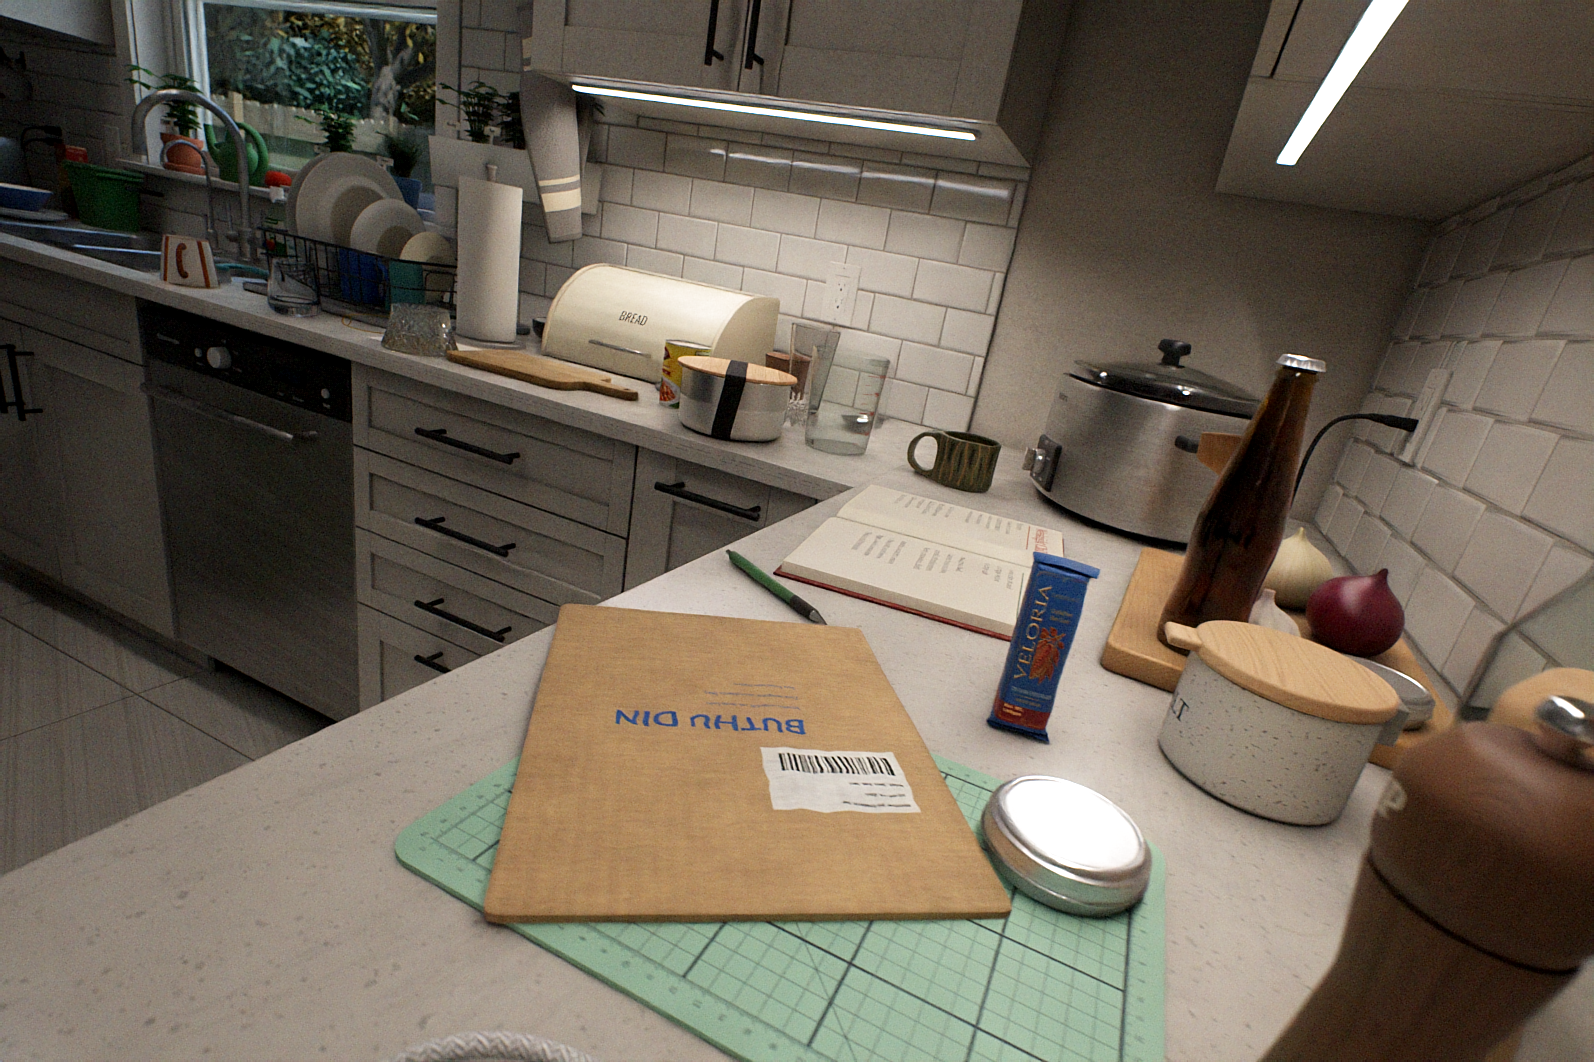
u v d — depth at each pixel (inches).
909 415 63.28
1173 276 53.75
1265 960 13.62
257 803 12.76
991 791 16.70
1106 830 14.59
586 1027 10.20
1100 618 28.33
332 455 57.43
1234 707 17.65
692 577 24.96
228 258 82.85
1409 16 22.15
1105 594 31.04
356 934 10.86
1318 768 17.12
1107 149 53.45
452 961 10.74
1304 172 41.79
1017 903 13.66
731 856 13.22
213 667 76.10
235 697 73.25
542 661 18.52
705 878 12.65
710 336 56.31
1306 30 24.36
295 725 71.08
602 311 59.41
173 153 89.18
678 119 64.09
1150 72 51.40
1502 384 31.48
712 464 43.01
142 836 11.74
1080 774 18.19
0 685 68.89
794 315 65.17
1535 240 32.74
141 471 67.43
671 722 16.62
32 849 53.92
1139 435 38.17
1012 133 47.92
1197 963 13.26
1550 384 27.67
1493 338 34.01
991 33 43.15
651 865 12.70
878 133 53.71
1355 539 43.69
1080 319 56.75
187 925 10.52
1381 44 24.32
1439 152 33.89
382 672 61.36
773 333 63.38
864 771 16.24
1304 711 16.76
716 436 44.50
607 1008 10.51
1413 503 36.86
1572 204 30.44
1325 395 51.94
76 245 71.01
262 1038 9.33
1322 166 39.88
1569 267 29.06
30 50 96.16
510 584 53.10
